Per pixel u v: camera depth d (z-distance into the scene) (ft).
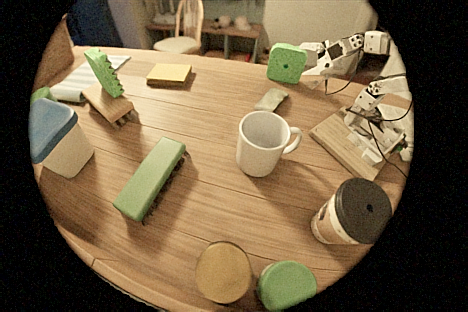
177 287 0.666
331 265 0.701
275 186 0.985
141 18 6.839
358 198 0.574
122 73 1.800
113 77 1.145
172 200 0.935
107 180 1.003
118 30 7.068
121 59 1.966
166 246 0.782
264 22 6.764
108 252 0.743
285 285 0.557
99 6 6.192
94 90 1.353
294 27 6.553
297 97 1.512
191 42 5.543
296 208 0.900
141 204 0.793
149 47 7.886
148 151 1.145
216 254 0.547
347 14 5.519
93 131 1.261
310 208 0.895
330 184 0.981
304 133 1.243
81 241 0.674
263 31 7.054
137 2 6.332
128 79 1.717
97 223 0.833
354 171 0.990
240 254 0.546
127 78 1.730
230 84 1.640
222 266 0.522
